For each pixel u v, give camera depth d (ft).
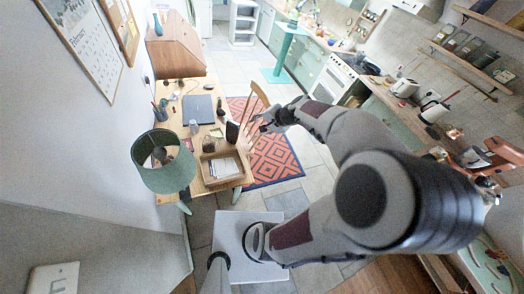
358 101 6.312
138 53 2.853
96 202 1.132
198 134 3.241
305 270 4.246
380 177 0.364
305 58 8.206
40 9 0.811
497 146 2.776
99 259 1.005
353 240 0.445
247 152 4.345
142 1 3.582
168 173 1.401
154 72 4.093
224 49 10.571
